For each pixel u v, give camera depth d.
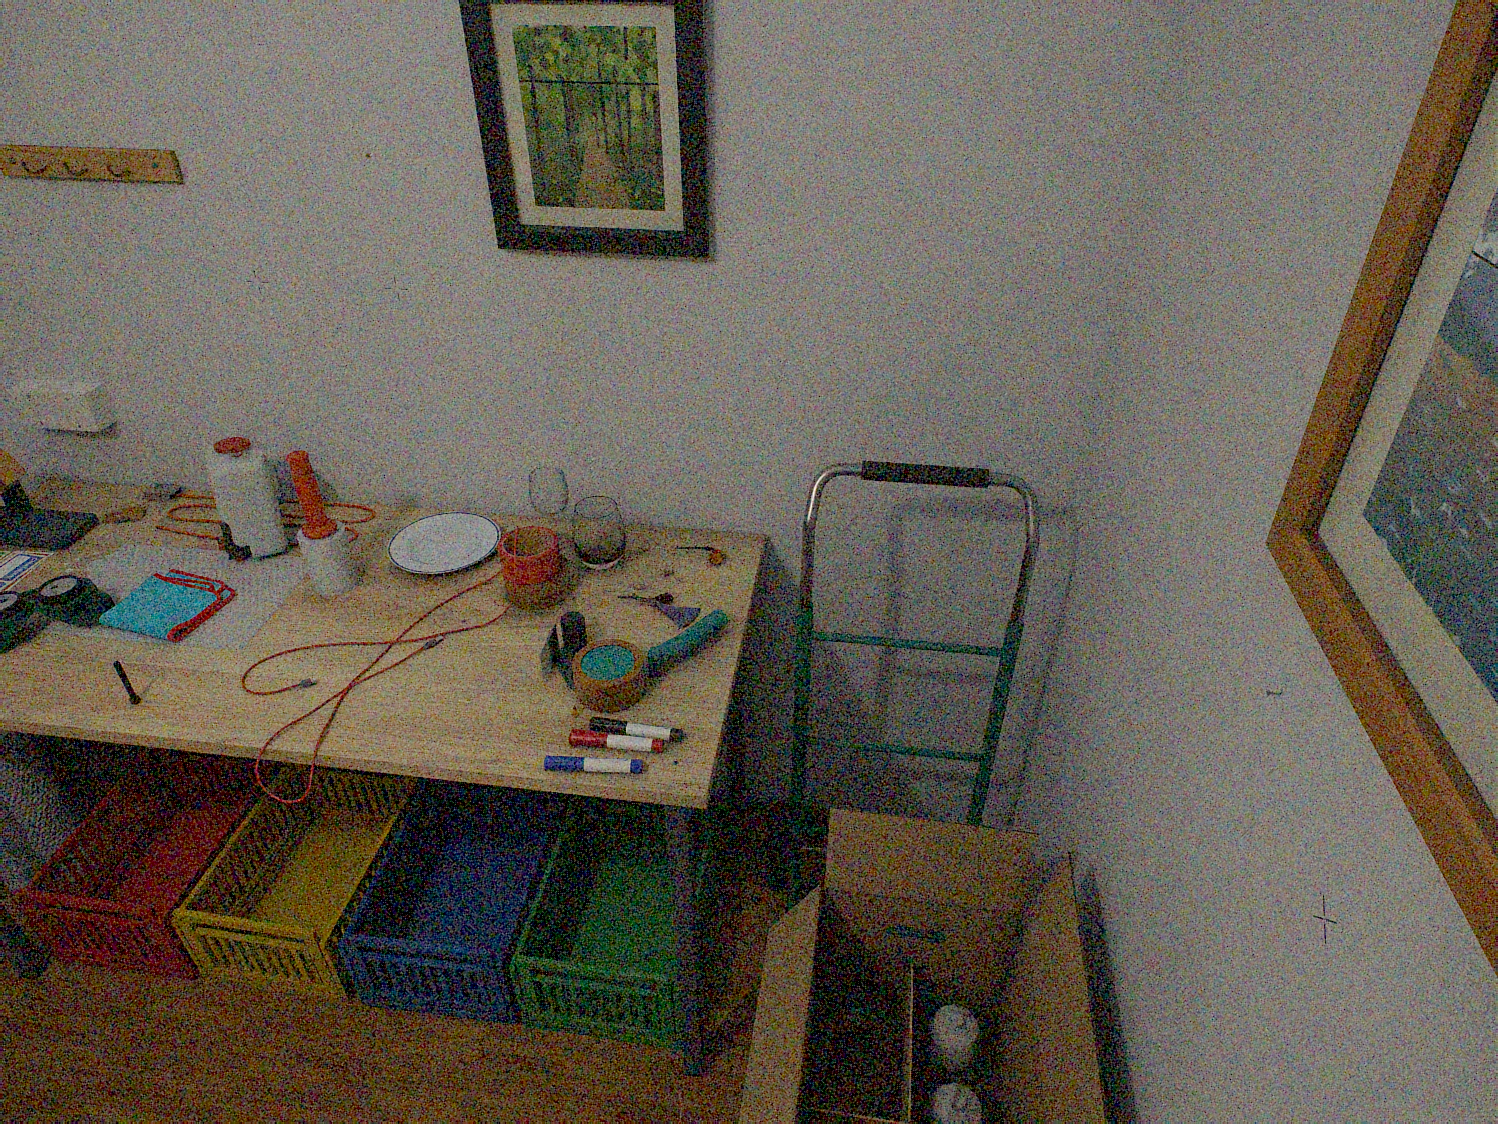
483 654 1.423
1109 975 1.132
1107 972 1.141
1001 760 1.934
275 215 1.484
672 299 1.471
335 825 2.123
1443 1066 0.516
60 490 1.811
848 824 1.255
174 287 1.582
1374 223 0.660
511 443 1.664
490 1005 1.736
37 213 1.540
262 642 1.447
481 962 1.650
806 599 1.466
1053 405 1.482
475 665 1.403
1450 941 0.518
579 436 1.636
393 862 1.864
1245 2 0.942
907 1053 1.287
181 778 2.124
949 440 1.542
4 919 1.752
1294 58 0.815
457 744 1.274
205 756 2.288
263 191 1.465
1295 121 0.803
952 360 1.464
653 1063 1.701
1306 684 0.704
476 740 1.280
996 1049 1.396
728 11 1.236
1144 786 1.059
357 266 1.514
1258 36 0.901
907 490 1.606
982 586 1.696
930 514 1.626
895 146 1.301
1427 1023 0.532
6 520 1.685
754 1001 1.795
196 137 1.431
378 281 1.524
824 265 1.408
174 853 2.063
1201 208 1.024
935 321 1.433
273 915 1.938
